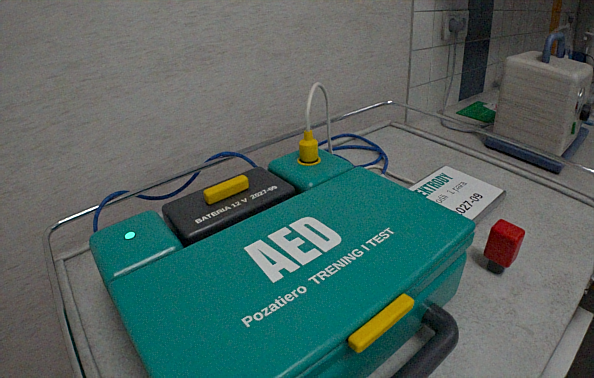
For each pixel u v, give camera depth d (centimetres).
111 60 47.3
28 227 47.3
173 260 29.5
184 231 33.6
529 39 141.5
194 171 52.9
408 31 86.4
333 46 73.0
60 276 40.3
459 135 91.6
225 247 30.8
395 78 89.9
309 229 32.5
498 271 39.2
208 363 21.1
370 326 23.7
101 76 47.2
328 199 36.6
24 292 49.7
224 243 31.3
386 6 78.2
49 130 45.0
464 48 106.0
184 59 54.5
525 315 33.8
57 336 56.0
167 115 56.3
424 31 89.4
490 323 33.6
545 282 37.4
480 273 39.9
